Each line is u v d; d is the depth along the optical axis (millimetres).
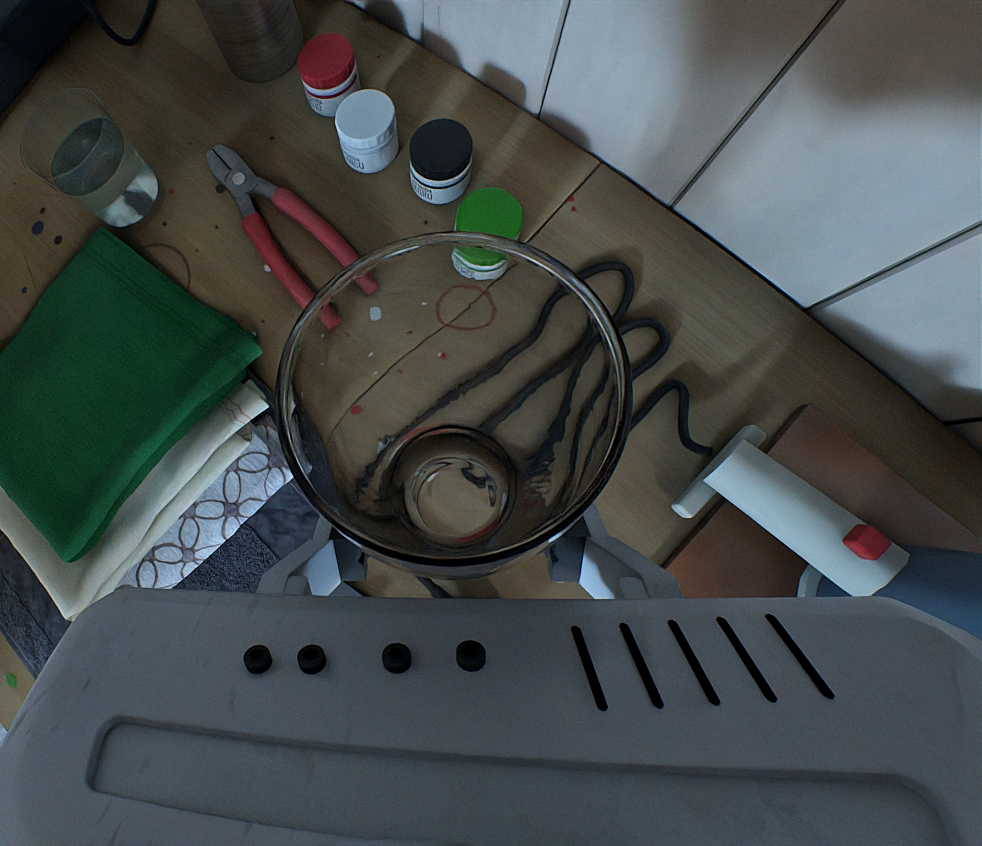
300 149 380
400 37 369
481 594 325
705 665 88
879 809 65
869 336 270
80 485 361
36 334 401
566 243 330
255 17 333
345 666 104
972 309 213
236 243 385
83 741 98
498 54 321
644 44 240
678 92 248
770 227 269
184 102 409
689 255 311
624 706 85
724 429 298
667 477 304
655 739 79
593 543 133
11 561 404
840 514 231
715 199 285
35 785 90
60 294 394
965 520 262
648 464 307
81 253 392
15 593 401
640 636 96
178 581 354
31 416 378
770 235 274
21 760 95
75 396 368
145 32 426
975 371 234
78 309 385
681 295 310
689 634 94
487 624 106
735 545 285
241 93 397
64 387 371
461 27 324
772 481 246
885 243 224
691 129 260
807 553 240
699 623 95
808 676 82
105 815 84
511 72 326
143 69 422
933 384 259
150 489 353
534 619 105
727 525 287
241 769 91
